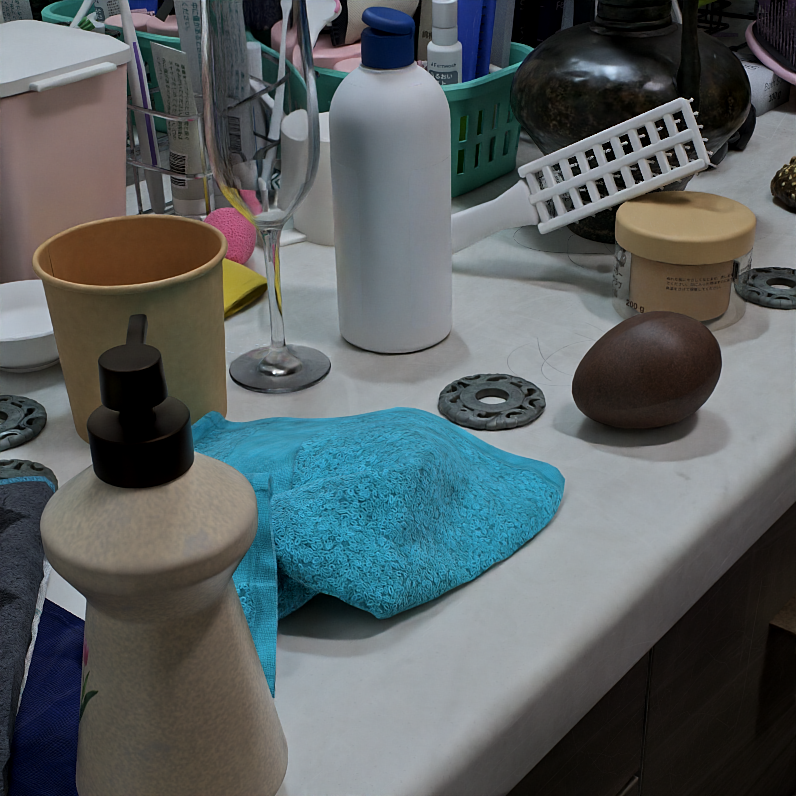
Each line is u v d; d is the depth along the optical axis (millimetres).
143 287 641
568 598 579
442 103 735
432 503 586
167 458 402
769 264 890
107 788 444
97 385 675
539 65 881
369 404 735
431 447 604
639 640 605
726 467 670
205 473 418
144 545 398
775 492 693
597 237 928
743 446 687
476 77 1043
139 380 393
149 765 435
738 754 886
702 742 820
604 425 709
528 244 930
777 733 945
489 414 714
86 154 855
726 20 1484
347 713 519
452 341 800
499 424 704
